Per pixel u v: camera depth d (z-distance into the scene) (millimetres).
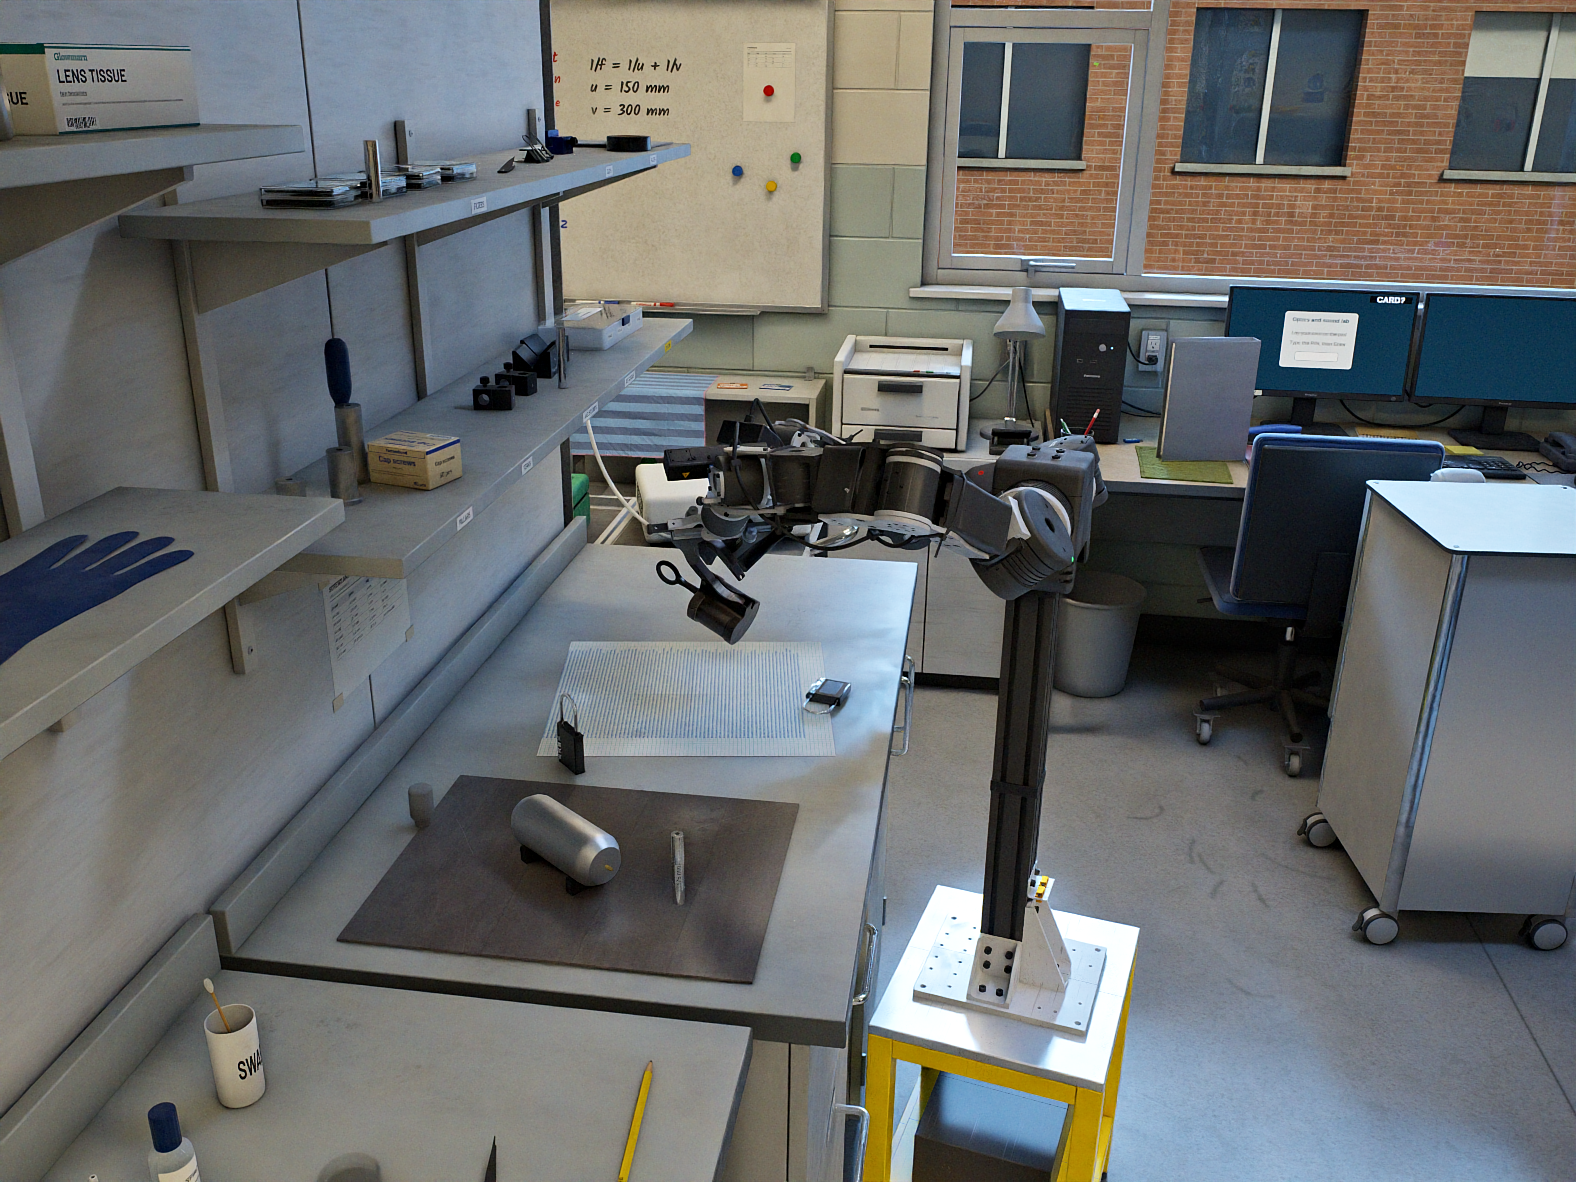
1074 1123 1767
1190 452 3478
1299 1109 2350
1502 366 3655
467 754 1639
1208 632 4219
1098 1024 1838
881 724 1727
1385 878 2740
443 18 1664
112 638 776
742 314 4004
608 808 1517
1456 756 2630
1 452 932
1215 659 4157
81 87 787
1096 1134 1760
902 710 3803
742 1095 1234
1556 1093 2390
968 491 1415
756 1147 1254
